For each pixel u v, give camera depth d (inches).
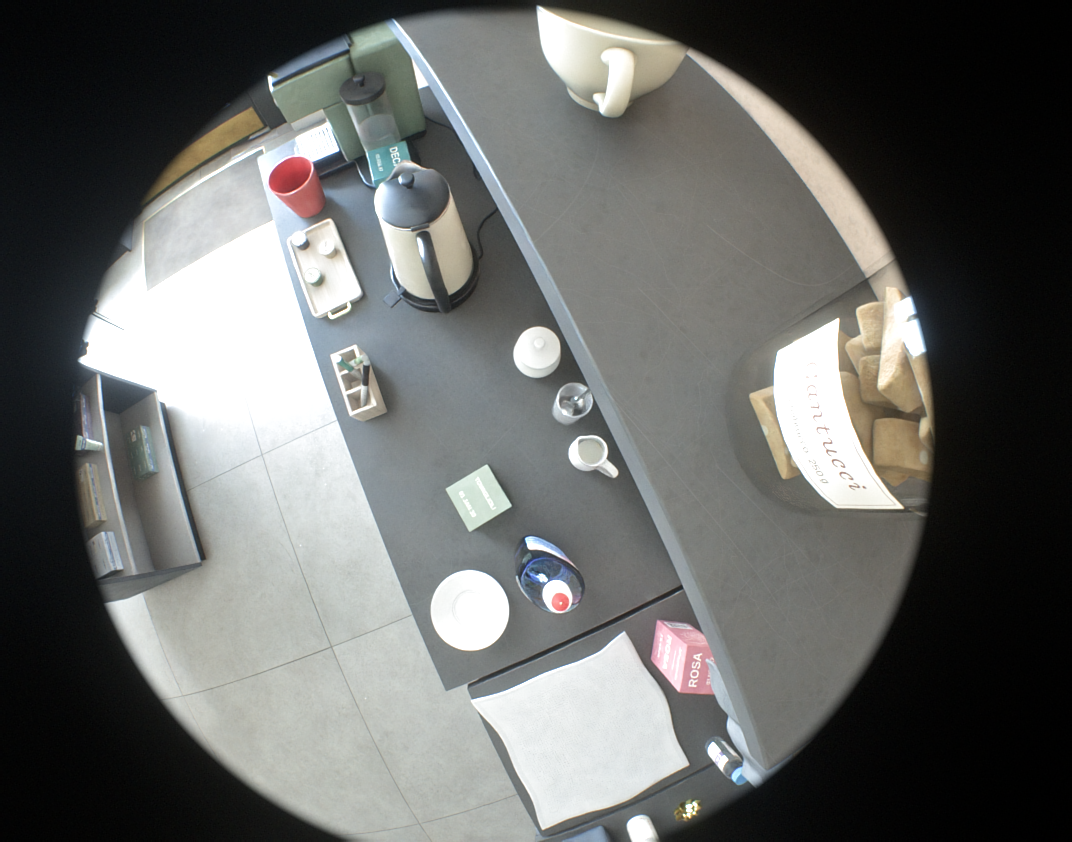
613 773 24.17
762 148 7.81
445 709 57.59
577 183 7.66
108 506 45.77
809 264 7.34
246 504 62.82
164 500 59.18
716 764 22.48
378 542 61.62
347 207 31.10
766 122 7.72
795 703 6.07
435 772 55.99
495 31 8.51
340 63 22.11
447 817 54.66
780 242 7.41
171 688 57.91
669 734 24.49
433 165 31.56
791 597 6.38
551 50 6.51
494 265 29.98
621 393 6.98
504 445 27.89
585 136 7.85
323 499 62.76
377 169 25.57
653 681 25.06
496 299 29.55
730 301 7.22
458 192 31.07
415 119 29.60
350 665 58.78
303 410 65.03
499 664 25.69
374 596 60.38
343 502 62.64
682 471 6.76
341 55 21.68
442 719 57.35
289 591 60.62
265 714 57.51
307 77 21.99
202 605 60.34
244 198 71.90
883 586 6.33
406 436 28.11
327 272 29.94
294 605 60.28
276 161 32.17
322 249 29.15
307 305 29.80
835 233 7.46
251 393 65.68
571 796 23.99
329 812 54.62
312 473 63.42
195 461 64.07
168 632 59.58
